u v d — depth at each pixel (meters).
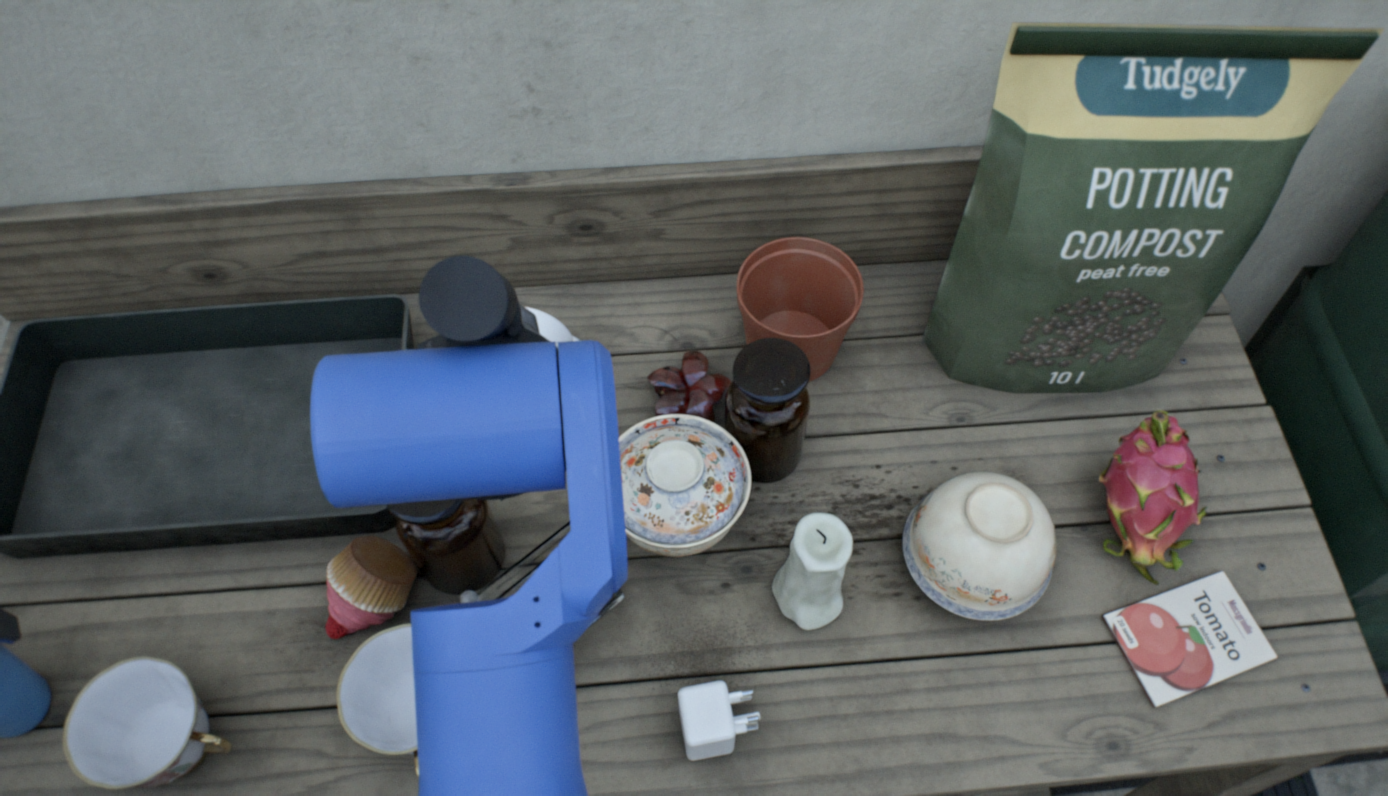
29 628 0.817
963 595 0.784
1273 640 0.821
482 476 0.419
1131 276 0.796
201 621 0.822
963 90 0.863
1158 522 0.814
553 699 0.408
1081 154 0.714
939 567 0.784
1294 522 0.875
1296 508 0.890
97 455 0.894
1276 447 0.913
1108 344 0.876
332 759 0.767
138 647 0.810
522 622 0.401
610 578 0.407
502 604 0.401
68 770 0.760
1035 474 0.897
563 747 0.409
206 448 0.899
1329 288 1.032
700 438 0.817
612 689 0.796
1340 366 1.016
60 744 0.769
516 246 0.945
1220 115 0.700
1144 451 0.814
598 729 0.781
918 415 0.927
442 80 0.806
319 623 0.822
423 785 0.405
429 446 0.408
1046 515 0.786
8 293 0.936
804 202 0.928
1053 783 0.766
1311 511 0.881
